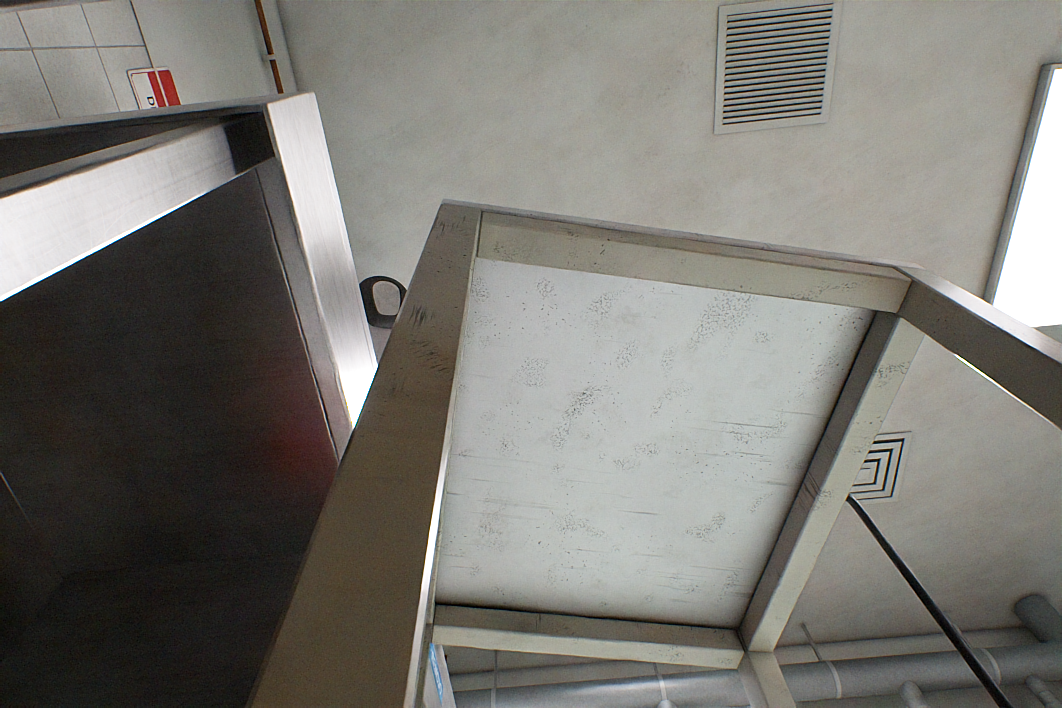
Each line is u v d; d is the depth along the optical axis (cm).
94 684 68.6
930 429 331.7
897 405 324.5
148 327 68.0
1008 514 359.4
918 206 277.5
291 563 81.4
